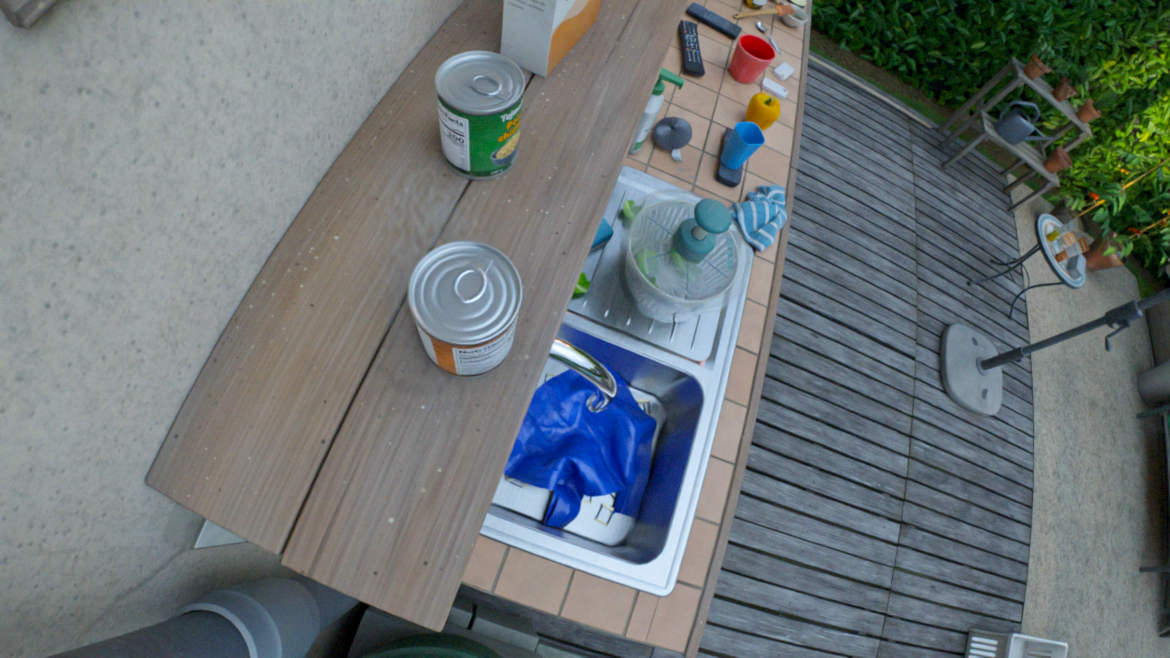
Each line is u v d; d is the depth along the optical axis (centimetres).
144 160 20.5
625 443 92.0
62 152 15.7
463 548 30.7
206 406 30.6
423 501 31.3
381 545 29.9
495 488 32.5
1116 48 193.6
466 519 31.4
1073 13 194.7
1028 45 228.8
